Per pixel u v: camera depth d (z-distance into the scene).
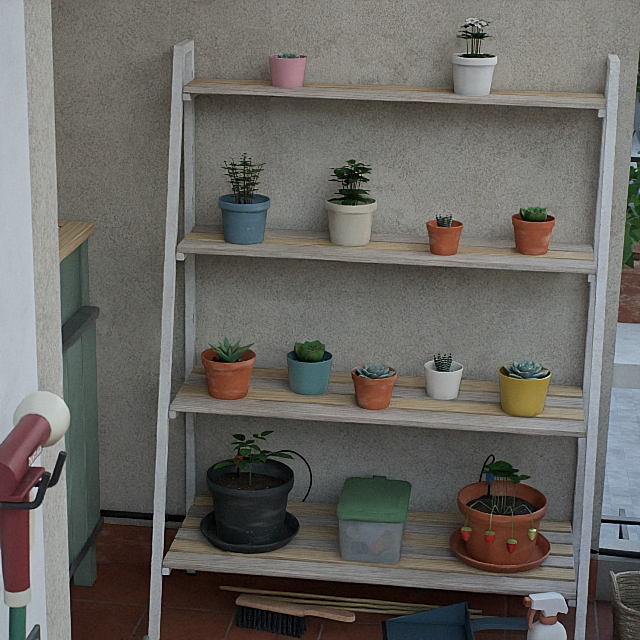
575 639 3.073
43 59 1.451
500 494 3.288
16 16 1.365
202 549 3.231
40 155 1.459
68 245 3.096
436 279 3.305
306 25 3.182
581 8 3.099
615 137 3.008
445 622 3.345
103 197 3.349
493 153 3.209
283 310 3.371
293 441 3.460
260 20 3.191
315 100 3.225
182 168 3.307
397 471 3.448
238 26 3.201
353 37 3.176
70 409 3.142
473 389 3.282
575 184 3.205
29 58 1.409
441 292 3.312
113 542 3.581
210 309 3.393
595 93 3.124
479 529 3.156
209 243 3.161
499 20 3.127
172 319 3.147
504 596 3.482
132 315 3.421
